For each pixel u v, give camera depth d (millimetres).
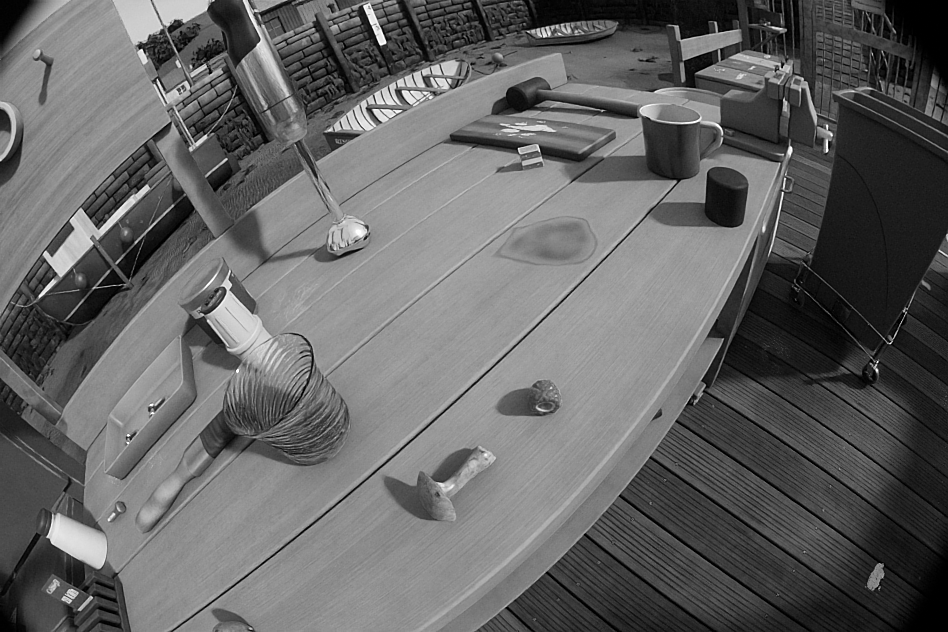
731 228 314
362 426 296
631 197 393
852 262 693
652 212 364
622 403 242
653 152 390
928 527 309
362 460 274
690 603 637
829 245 778
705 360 834
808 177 1505
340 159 576
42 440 341
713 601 611
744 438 875
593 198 411
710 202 317
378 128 590
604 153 481
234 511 268
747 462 825
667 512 840
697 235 322
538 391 244
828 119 1787
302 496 265
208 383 405
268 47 282
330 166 571
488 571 194
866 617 302
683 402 788
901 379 645
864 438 641
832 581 448
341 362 356
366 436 288
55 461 352
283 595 206
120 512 285
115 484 336
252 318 368
